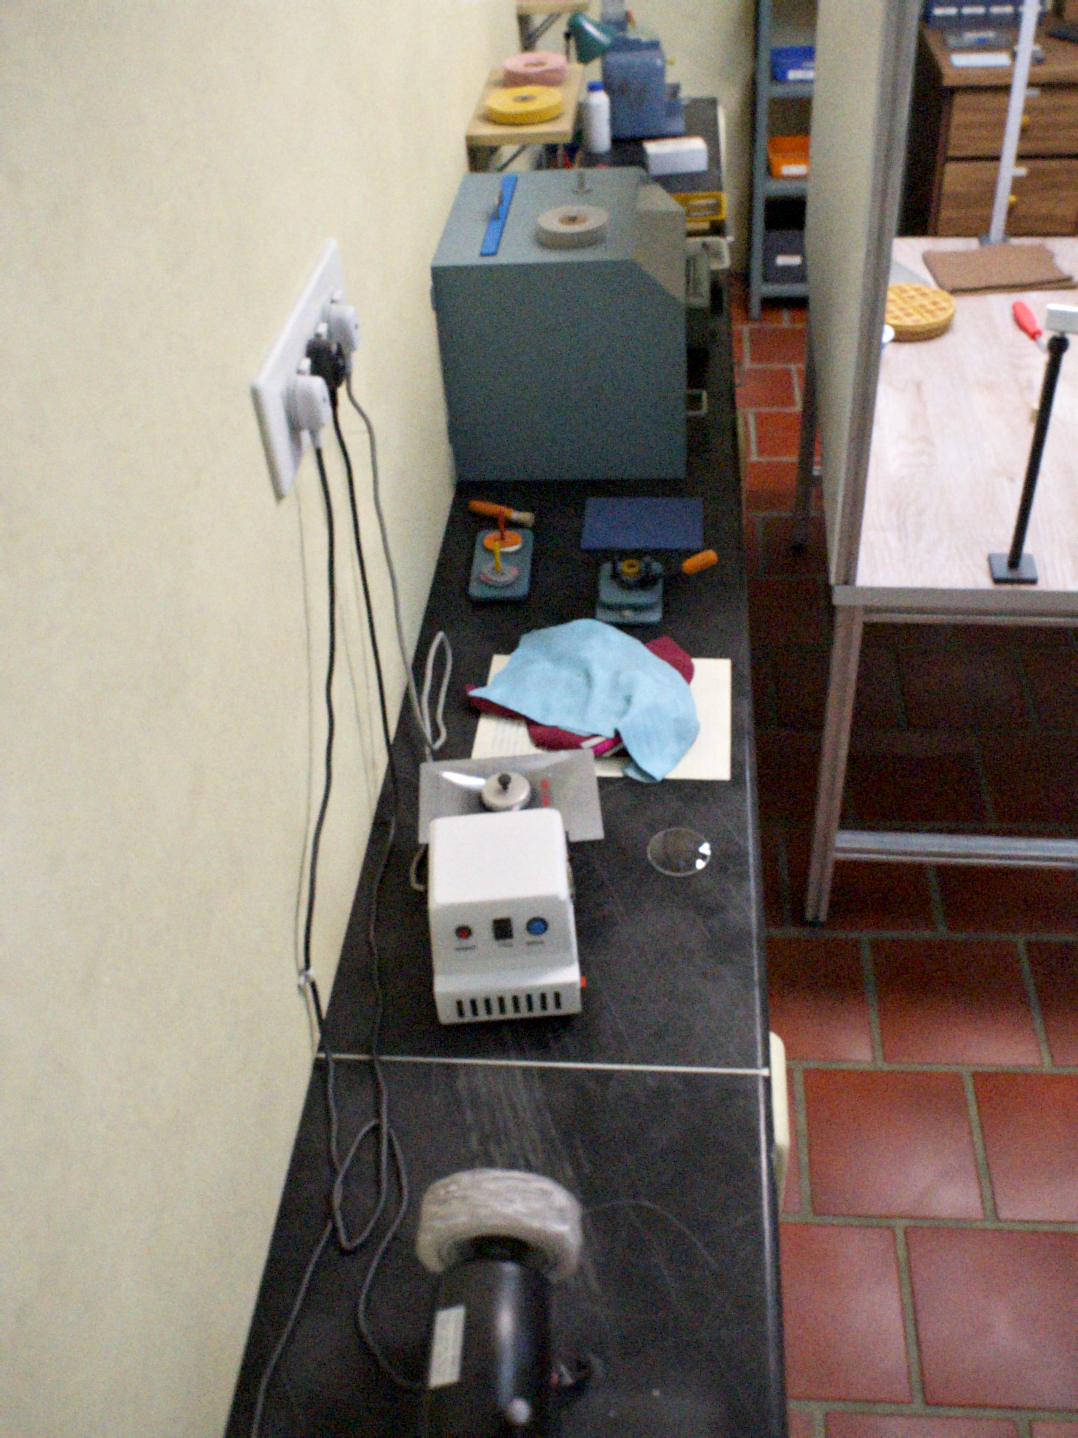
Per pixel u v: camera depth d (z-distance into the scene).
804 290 4.022
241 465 1.011
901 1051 2.097
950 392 2.167
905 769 2.573
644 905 1.335
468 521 1.890
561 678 1.574
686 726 1.495
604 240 1.775
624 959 1.285
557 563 1.796
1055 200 3.564
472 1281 0.887
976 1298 1.791
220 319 0.961
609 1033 1.222
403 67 1.574
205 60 0.921
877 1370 1.729
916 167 3.868
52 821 0.709
